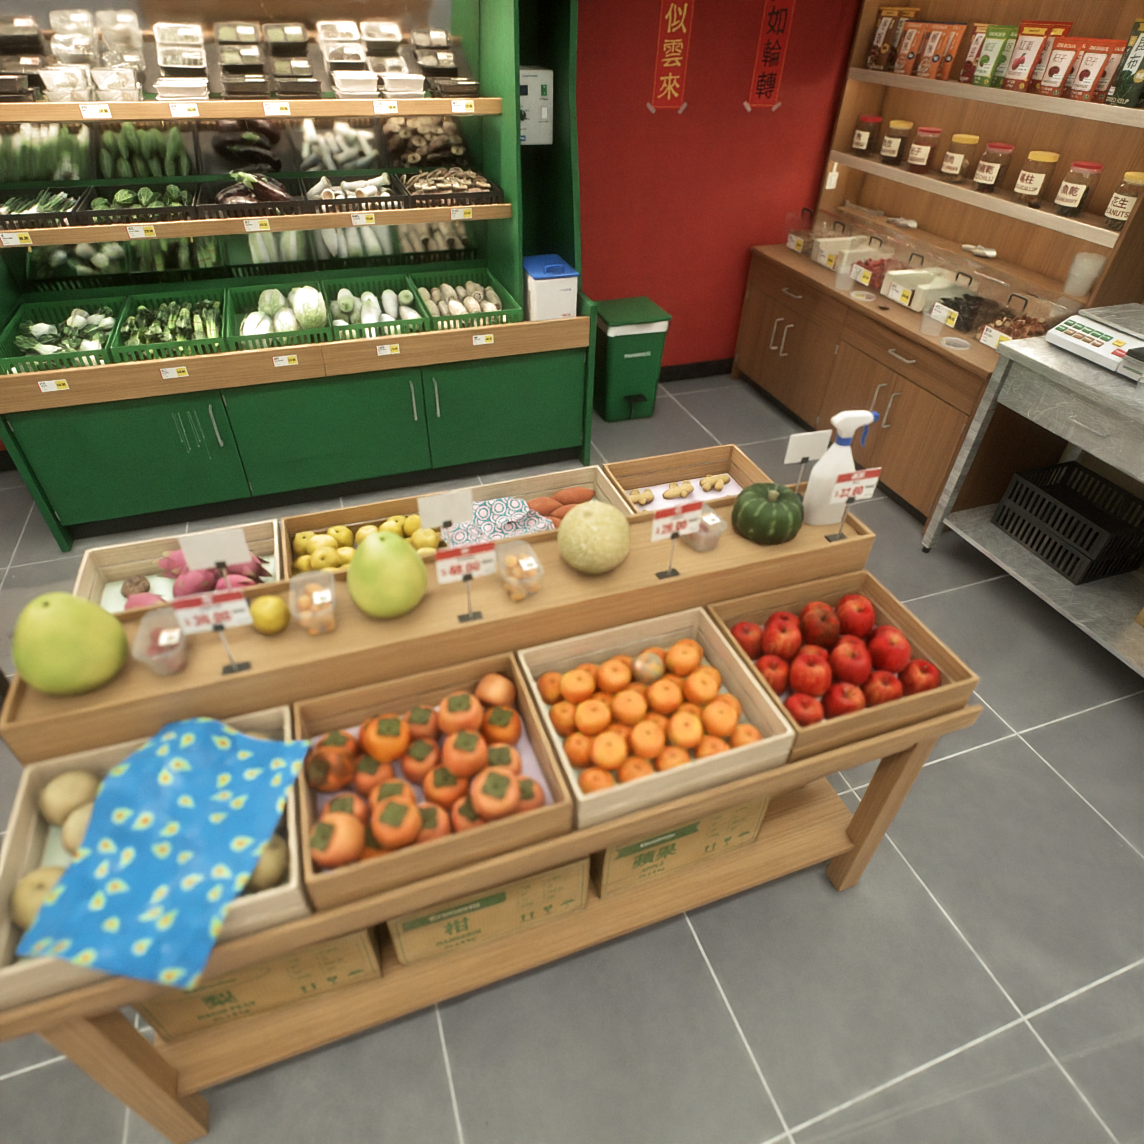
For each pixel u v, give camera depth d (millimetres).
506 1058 1502
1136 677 2407
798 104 3429
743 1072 1494
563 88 2728
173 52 2510
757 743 1181
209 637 1247
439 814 1099
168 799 1045
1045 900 1798
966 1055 1529
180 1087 1283
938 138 3229
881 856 1879
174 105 2360
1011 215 2718
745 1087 1473
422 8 2644
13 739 1080
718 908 1760
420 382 2867
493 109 2679
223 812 1046
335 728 1284
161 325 2723
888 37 3146
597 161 3274
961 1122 1437
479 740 1152
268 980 1301
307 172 2890
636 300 3602
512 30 2412
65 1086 1443
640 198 3443
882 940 1711
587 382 3105
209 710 1175
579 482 1866
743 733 1251
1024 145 2863
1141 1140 1422
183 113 2380
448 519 1346
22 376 2362
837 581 1534
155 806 1033
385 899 1037
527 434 3184
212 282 3011
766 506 1459
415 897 1063
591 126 3176
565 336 2938
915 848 1899
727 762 1178
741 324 3979
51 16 2339
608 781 1169
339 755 1126
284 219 2568
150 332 2540
